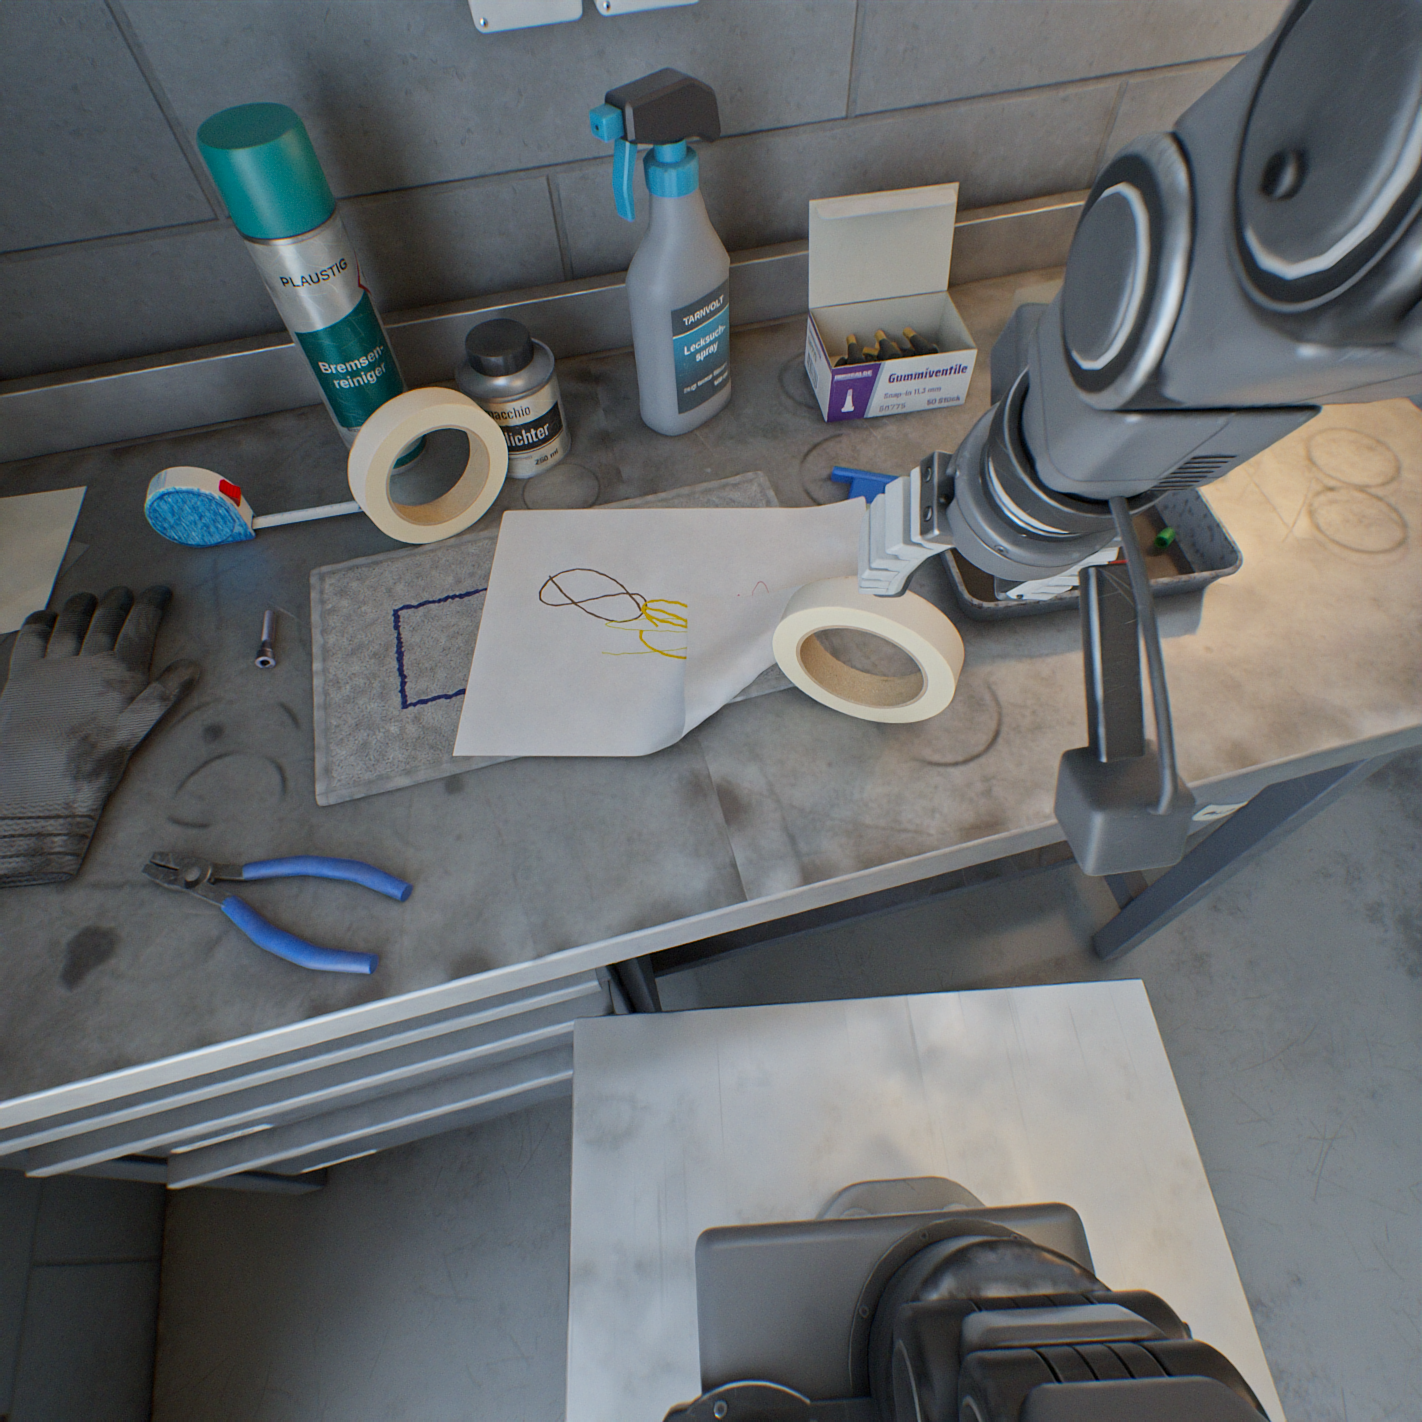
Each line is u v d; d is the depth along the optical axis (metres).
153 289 0.673
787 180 0.731
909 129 0.723
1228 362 0.121
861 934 1.346
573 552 0.639
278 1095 0.663
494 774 0.546
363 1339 1.087
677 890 0.502
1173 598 0.607
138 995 0.478
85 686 0.554
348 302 0.581
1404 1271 1.094
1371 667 0.571
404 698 0.574
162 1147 0.774
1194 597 0.607
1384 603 0.599
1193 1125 1.190
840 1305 0.375
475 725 0.560
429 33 0.586
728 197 0.730
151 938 0.495
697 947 1.172
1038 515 0.213
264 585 0.637
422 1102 0.828
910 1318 0.289
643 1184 0.562
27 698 0.552
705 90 0.536
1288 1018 1.262
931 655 0.477
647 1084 0.595
